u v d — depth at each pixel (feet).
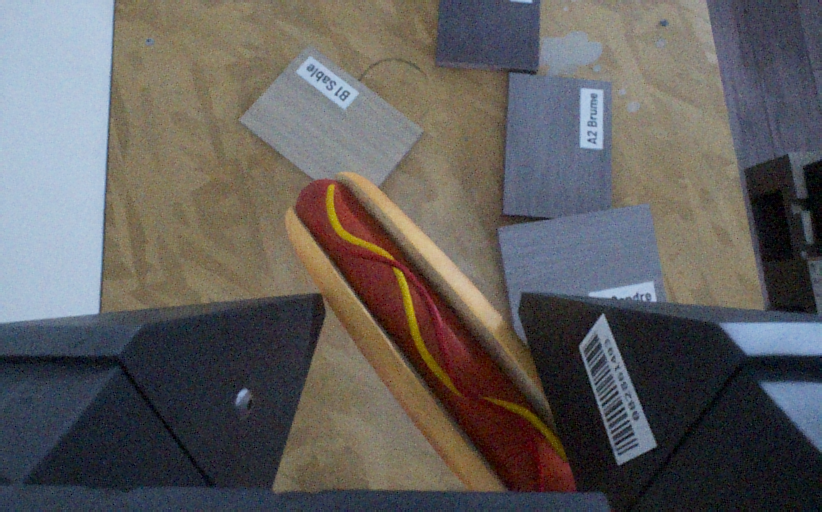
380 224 0.465
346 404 1.001
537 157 1.082
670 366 0.178
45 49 0.903
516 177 1.072
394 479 0.979
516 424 0.359
